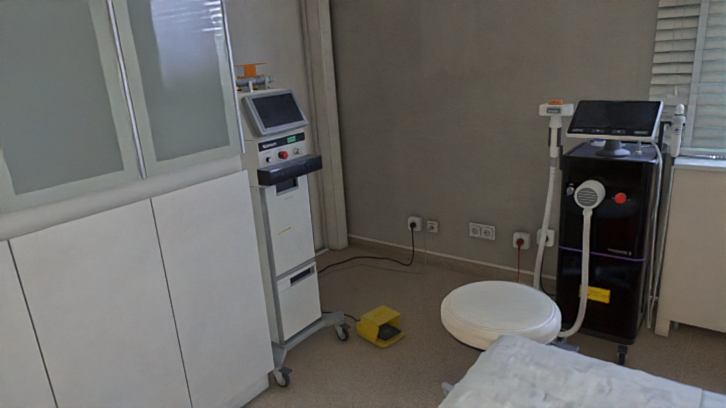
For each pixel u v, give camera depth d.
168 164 1.507
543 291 2.640
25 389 1.271
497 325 1.425
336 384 2.049
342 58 3.088
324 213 3.390
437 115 2.805
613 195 1.865
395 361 2.171
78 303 1.349
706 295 2.067
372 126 3.094
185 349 1.645
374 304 2.665
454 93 2.707
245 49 2.735
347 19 2.987
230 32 2.643
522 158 2.580
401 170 3.055
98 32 1.299
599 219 1.919
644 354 2.100
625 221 1.865
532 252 2.690
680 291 2.122
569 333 2.070
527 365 0.943
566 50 2.313
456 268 3.002
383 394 1.971
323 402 1.950
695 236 2.032
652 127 1.764
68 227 1.304
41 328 1.283
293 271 2.098
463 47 2.605
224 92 1.634
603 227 1.919
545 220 2.072
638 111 1.834
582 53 2.277
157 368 1.570
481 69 2.580
